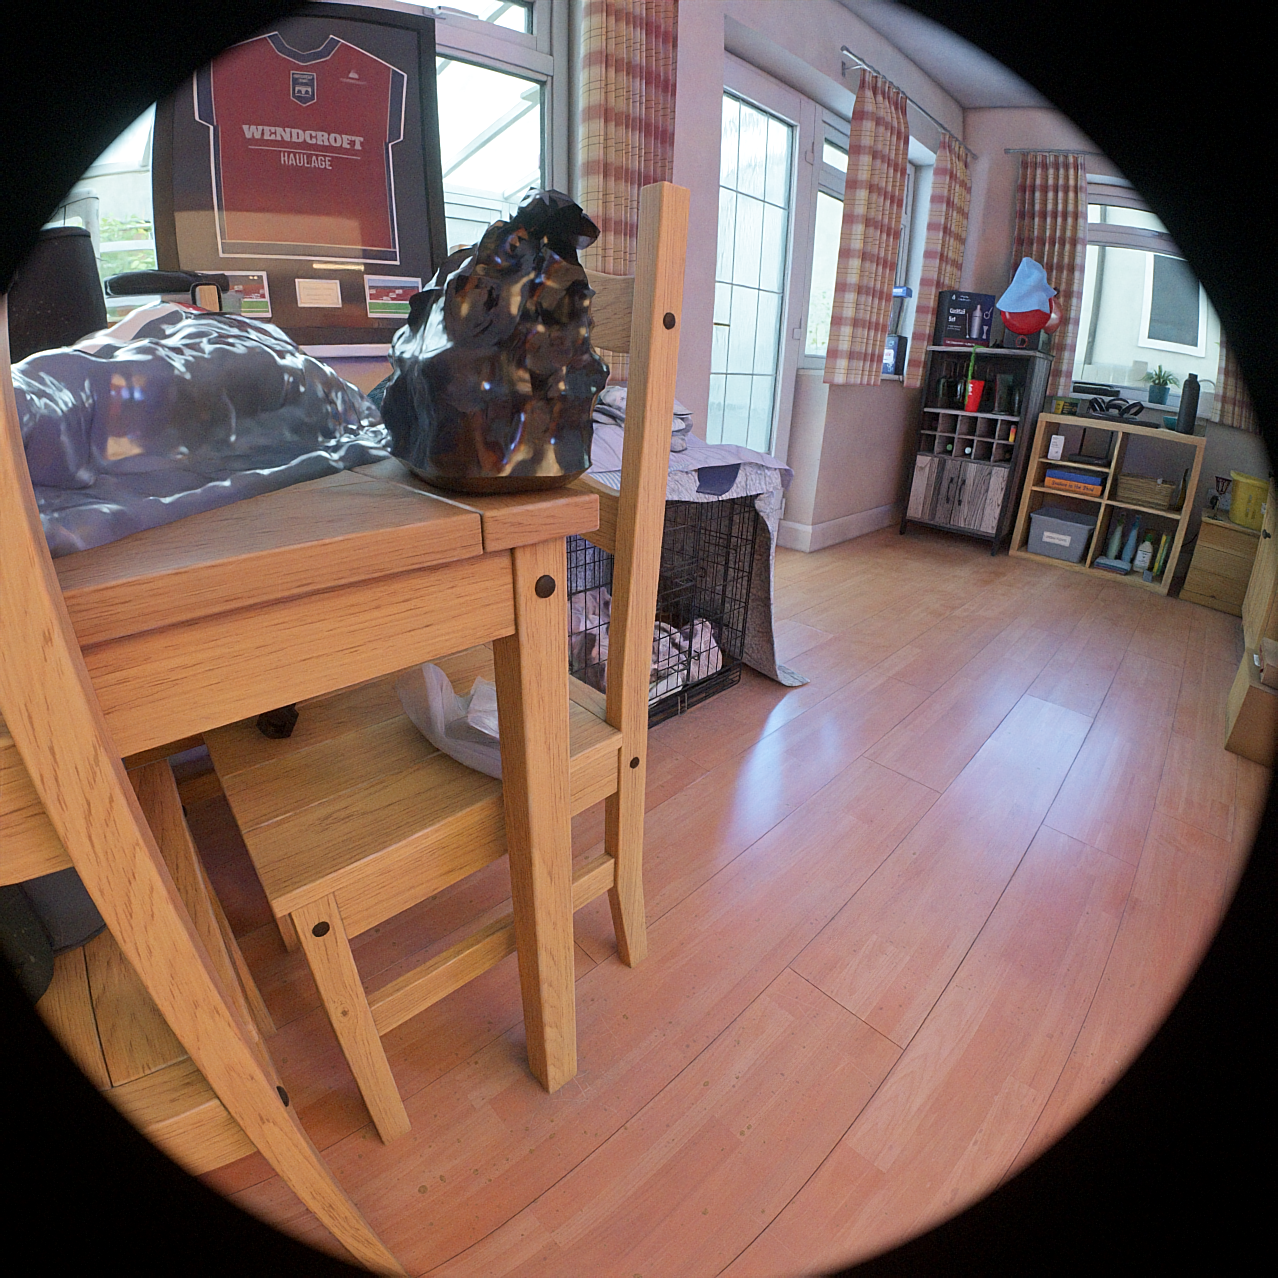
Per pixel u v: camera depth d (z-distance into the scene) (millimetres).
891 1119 661
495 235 352
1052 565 2859
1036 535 2917
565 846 564
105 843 221
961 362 2934
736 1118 677
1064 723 1510
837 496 3040
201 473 420
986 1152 598
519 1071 734
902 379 3081
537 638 461
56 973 359
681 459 1279
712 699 1636
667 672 1473
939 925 941
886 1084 705
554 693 492
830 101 2301
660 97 1471
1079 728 1485
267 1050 534
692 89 1693
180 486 387
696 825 1180
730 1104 694
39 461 292
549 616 462
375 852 505
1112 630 2103
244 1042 303
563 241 384
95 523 307
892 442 3294
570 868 580
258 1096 317
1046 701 1620
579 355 397
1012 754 1387
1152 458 2738
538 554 437
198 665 311
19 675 182
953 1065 719
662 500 613
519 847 553
